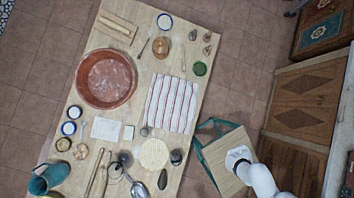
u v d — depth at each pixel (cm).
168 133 92.1
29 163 154.0
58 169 74.7
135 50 91.4
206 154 102.0
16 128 153.8
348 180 99.0
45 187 72.7
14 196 151.0
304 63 153.7
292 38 203.5
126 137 85.8
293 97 155.2
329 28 152.9
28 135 155.0
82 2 167.8
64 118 84.4
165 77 90.8
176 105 89.0
